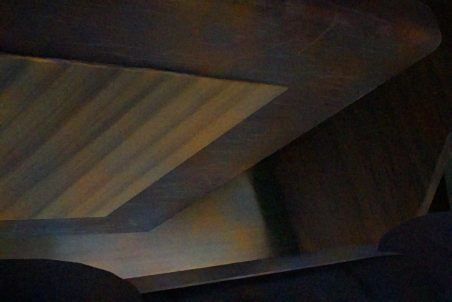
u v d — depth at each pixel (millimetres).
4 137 161
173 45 148
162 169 207
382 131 295
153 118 174
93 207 221
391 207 292
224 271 64
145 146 188
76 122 165
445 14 273
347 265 62
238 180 369
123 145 184
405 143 287
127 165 197
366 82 193
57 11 126
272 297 57
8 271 62
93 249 307
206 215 349
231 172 230
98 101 158
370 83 195
